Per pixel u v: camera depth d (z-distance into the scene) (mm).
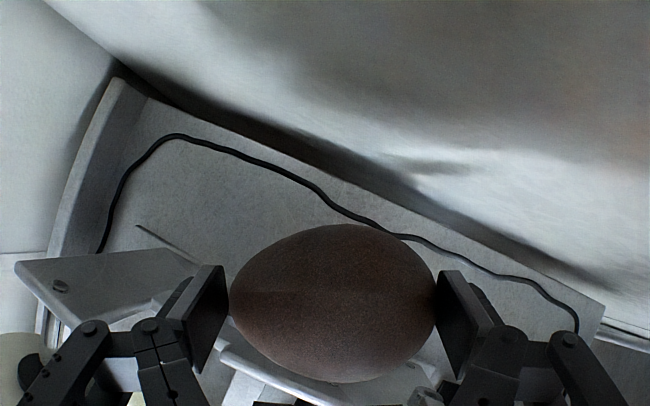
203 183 358
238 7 135
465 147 187
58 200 329
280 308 98
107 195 362
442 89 136
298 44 153
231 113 404
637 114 72
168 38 208
